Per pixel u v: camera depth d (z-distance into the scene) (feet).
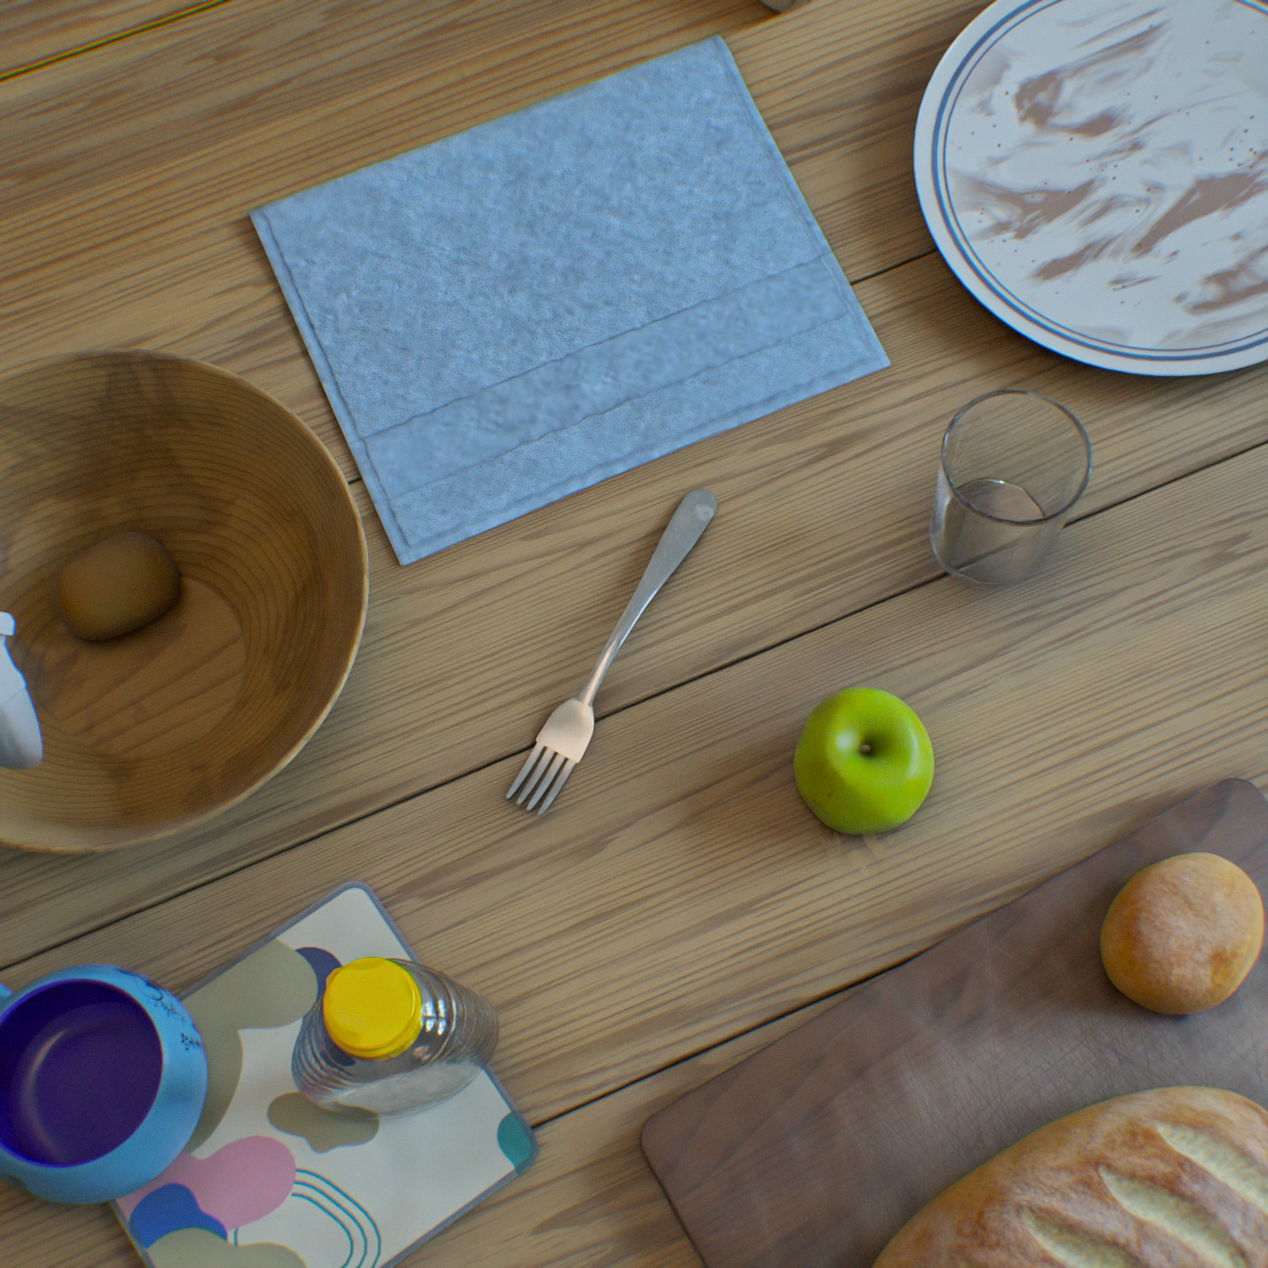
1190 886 3.474
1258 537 3.901
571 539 3.918
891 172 4.173
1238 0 4.219
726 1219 3.446
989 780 3.750
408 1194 3.512
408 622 3.866
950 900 3.678
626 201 4.150
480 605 3.876
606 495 3.947
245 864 3.721
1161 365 3.947
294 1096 3.568
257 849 3.725
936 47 4.268
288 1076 3.580
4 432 3.690
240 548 3.814
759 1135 3.490
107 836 3.444
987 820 3.726
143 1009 3.408
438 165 4.172
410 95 5.368
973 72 4.178
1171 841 3.649
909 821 3.727
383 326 4.064
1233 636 3.836
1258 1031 3.539
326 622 3.673
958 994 3.564
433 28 5.434
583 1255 3.488
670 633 3.852
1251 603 3.857
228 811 3.750
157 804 3.622
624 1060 3.592
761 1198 3.457
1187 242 4.078
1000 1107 3.501
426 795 3.754
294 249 4.118
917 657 3.830
